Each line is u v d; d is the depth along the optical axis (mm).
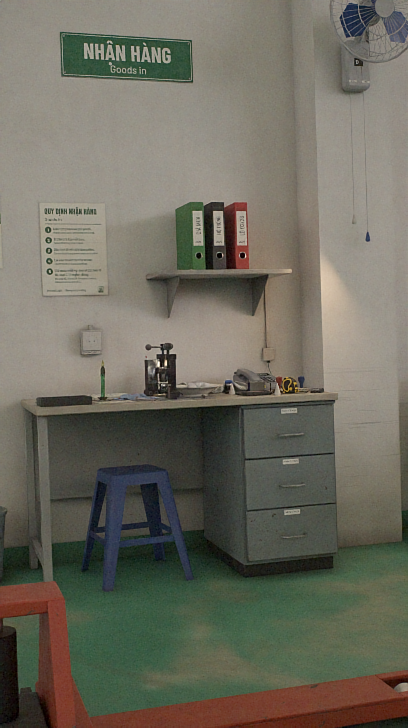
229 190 4313
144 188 4197
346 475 4226
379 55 4051
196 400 3598
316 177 4183
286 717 2153
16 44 4027
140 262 4195
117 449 4108
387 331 4278
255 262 4354
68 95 4094
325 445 3777
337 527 4216
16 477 4047
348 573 3749
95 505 3922
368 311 4249
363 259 4239
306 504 3756
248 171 4339
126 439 4119
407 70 4572
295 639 2948
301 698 2249
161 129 4217
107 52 4138
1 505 4029
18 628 3160
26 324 4052
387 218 4272
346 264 4215
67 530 4113
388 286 4277
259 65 4349
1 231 4017
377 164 4254
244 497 3699
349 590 3497
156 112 4209
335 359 4204
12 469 4041
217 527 4046
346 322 4218
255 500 3693
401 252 4572
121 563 4050
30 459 3992
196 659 2793
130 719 2157
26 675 2704
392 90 4549
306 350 4373
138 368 4198
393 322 4286
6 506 4036
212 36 4282
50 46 4069
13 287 4034
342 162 4204
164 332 4231
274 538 3718
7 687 1823
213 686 2569
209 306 4291
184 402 3583
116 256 4163
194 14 4256
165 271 3950
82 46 4105
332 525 3790
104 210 4141
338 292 4205
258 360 4363
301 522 3751
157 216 4216
